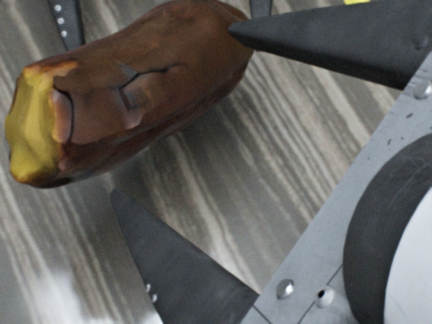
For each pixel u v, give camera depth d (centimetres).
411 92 26.2
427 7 28.9
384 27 30.1
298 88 56.2
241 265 51.3
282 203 52.9
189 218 52.6
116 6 59.1
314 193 53.1
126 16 58.8
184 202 53.0
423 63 26.5
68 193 53.4
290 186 53.3
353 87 56.1
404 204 21.5
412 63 28.0
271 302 25.6
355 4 32.4
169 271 31.6
